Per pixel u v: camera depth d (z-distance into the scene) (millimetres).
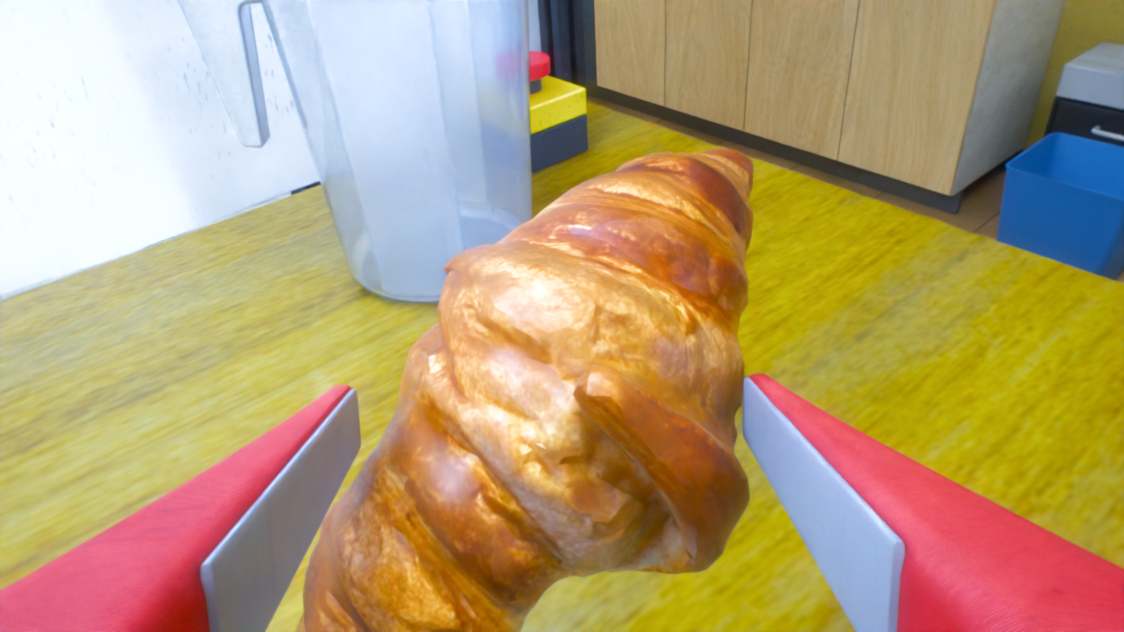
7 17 481
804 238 541
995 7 1965
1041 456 370
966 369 422
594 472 138
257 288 529
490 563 141
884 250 523
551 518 140
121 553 90
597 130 715
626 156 666
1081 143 1993
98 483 390
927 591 85
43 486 391
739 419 401
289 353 468
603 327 143
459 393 145
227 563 93
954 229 539
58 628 75
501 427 138
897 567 91
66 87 514
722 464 139
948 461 370
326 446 135
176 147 573
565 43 728
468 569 142
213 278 543
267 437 128
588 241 156
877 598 96
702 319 155
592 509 139
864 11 2197
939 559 86
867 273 502
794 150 2640
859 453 115
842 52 2295
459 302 149
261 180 629
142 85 543
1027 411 394
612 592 323
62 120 520
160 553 90
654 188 165
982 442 379
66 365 471
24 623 76
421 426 151
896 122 2258
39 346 489
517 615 152
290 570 115
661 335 145
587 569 151
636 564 157
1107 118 2025
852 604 104
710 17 2590
